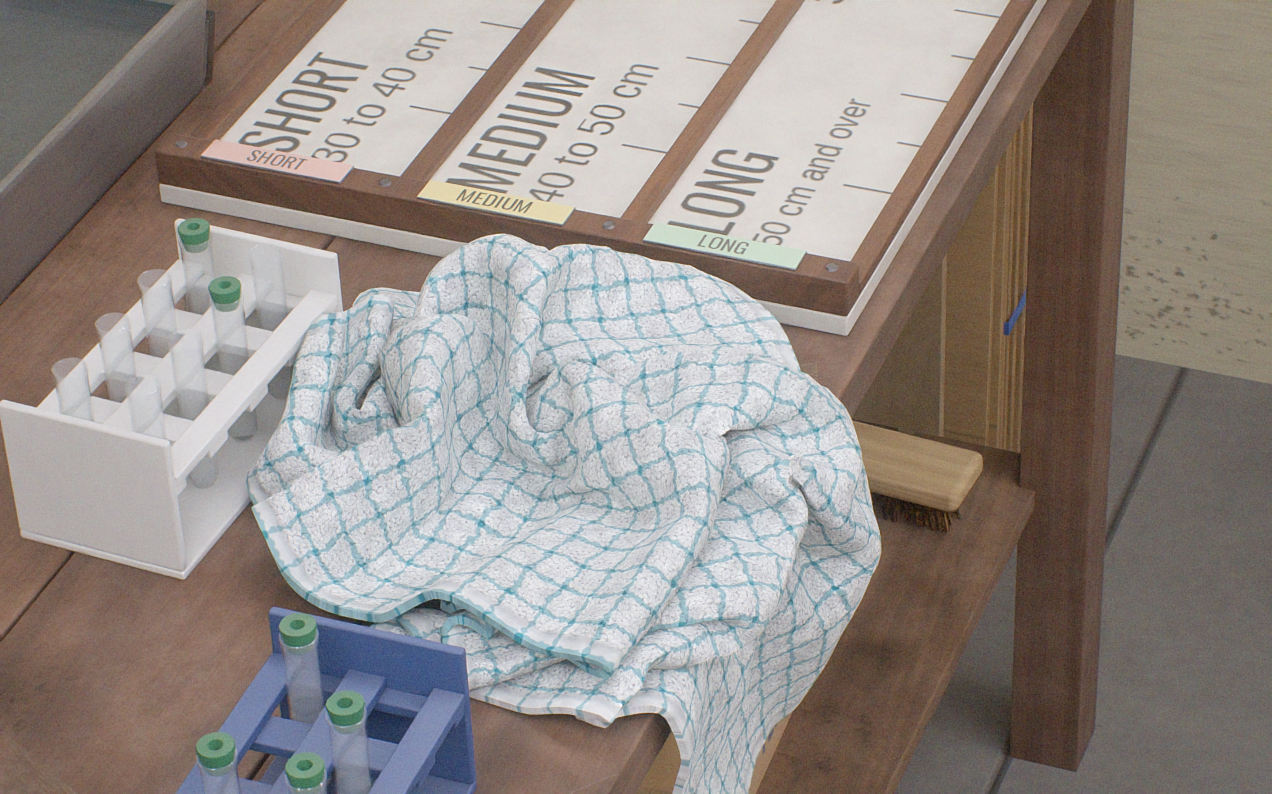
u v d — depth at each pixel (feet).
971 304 9.231
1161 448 10.099
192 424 5.466
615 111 6.470
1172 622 9.467
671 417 5.519
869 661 8.036
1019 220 9.246
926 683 7.966
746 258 5.918
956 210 6.284
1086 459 8.418
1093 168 7.946
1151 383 10.359
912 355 9.262
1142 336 10.414
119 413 5.497
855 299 5.924
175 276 5.806
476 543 5.469
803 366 5.860
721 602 5.241
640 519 5.370
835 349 5.897
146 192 6.378
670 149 6.300
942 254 6.249
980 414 9.414
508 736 5.133
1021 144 9.103
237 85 6.539
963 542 8.378
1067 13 6.809
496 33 6.719
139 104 6.395
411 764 4.806
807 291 5.901
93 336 6.010
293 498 5.394
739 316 5.825
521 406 5.523
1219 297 10.233
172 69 6.490
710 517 5.275
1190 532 9.780
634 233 6.003
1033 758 9.026
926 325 9.188
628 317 5.787
